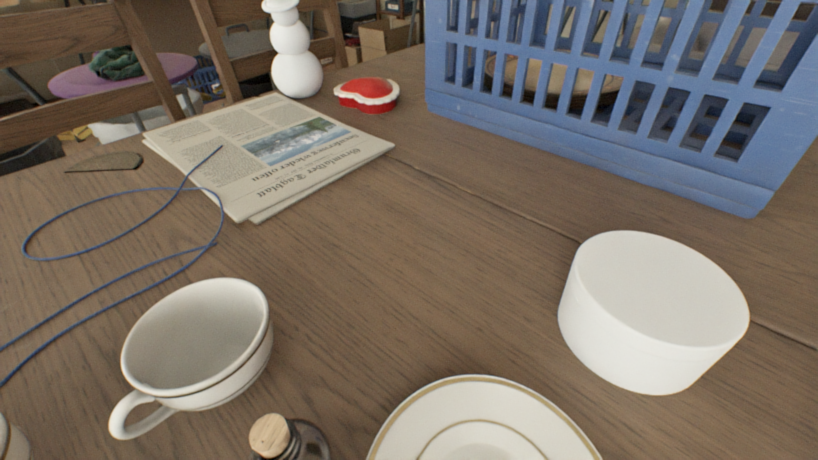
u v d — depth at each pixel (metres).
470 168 0.507
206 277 0.358
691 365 0.235
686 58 0.650
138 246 0.394
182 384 0.261
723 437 0.242
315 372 0.281
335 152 0.523
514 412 0.242
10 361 0.292
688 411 0.255
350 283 0.350
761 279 0.346
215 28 0.908
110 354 0.296
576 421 0.251
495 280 0.350
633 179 0.476
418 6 3.403
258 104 0.665
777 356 0.286
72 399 0.268
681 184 0.442
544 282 0.347
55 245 0.397
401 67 0.856
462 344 0.298
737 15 0.341
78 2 2.513
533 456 0.227
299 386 0.273
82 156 0.549
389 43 2.803
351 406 0.261
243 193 0.447
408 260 0.372
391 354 0.292
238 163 0.503
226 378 0.222
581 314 0.267
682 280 0.264
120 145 0.575
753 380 0.272
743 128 0.554
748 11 1.740
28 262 0.378
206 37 0.916
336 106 0.682
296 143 0.546
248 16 0.974
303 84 0.681
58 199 0.464
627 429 0.247
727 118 0.382
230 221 0.425
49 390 0.273
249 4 0.965
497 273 0.357
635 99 0.688
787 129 0.356
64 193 0.474
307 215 0.431
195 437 0.247
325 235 0.404
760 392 0.265
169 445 0.243
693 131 0.581
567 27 2.655
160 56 1.182
